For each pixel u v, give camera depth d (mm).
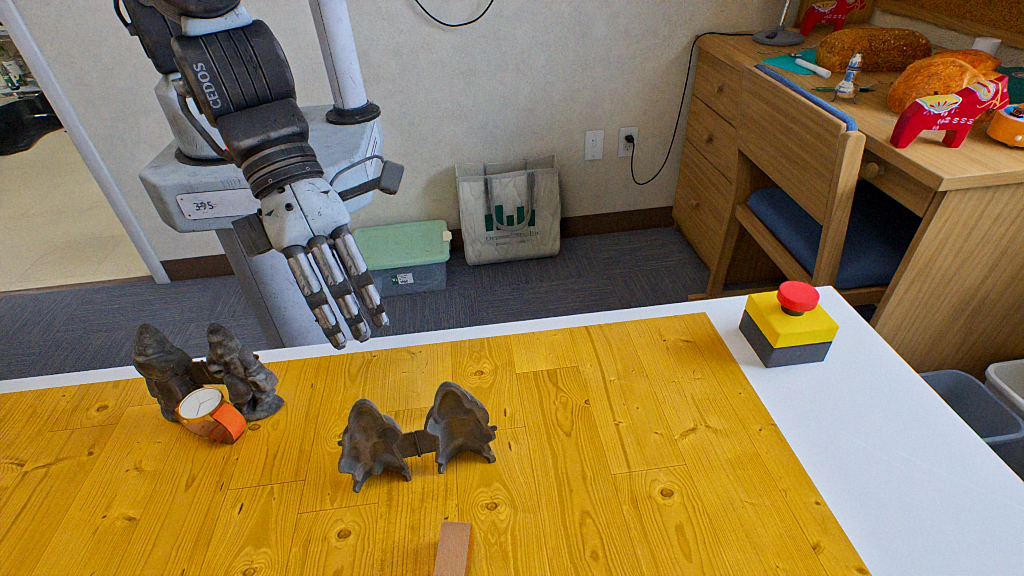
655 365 587
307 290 409
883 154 1033
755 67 1280
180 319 1885
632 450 503
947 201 958
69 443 539
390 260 1829
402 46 1659
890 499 454
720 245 1657
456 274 2023
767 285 1887
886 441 499
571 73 1779
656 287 1906
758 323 581
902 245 1269
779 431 512
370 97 1742
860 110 1165
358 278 419
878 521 440
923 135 1048
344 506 471
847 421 519
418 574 422
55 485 501
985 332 1216
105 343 1802
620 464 492
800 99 1095
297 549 442
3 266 2212
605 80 1809
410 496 476
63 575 434
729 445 503
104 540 456
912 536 429
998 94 932
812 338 553
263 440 531
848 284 1213
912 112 968
